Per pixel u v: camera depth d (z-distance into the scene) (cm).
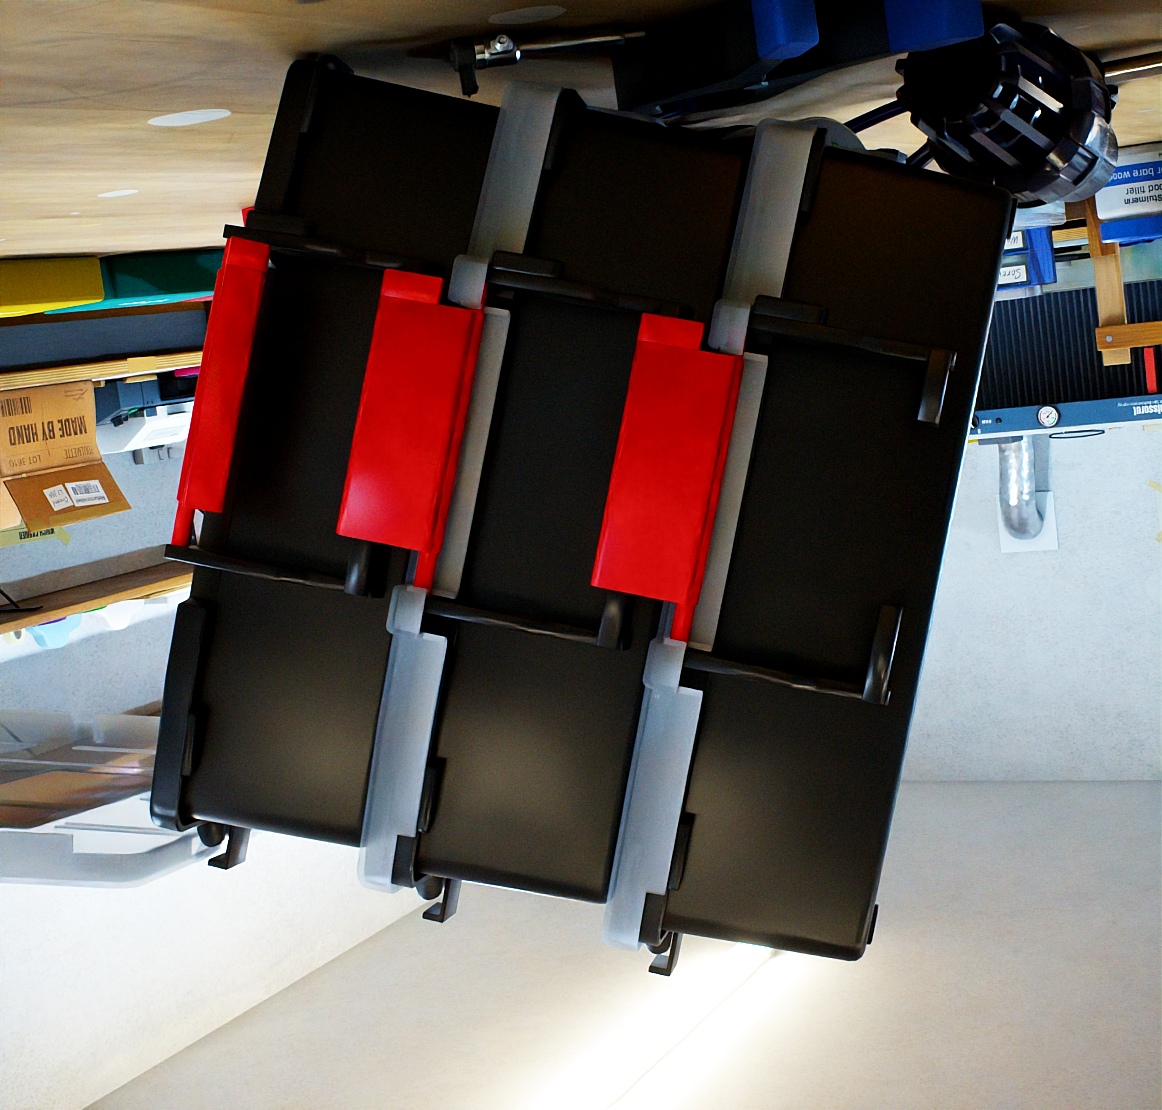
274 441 44.2
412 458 41.7
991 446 516.4
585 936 443.9
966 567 526.2
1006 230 41.7
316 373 44.0
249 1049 396.0
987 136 50.4
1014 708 526.7
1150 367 437.7
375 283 43.7
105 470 313.3
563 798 43.1
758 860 42.2
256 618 44.3
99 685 385.3
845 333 40.2
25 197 65.7
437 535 42.1
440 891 47.0
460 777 43.4
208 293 105.3
